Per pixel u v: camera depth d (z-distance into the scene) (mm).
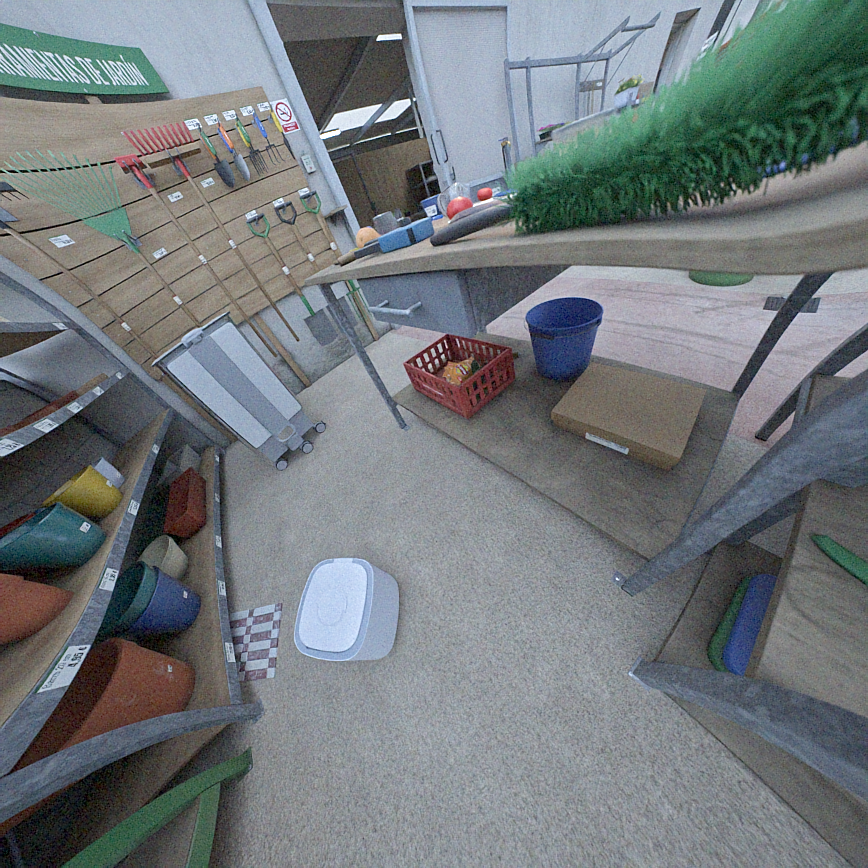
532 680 570
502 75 1913
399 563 911
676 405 668
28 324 865
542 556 774
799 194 134
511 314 1967
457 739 525
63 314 1076
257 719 654
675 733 416
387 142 5881
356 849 437
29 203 934
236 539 1259
